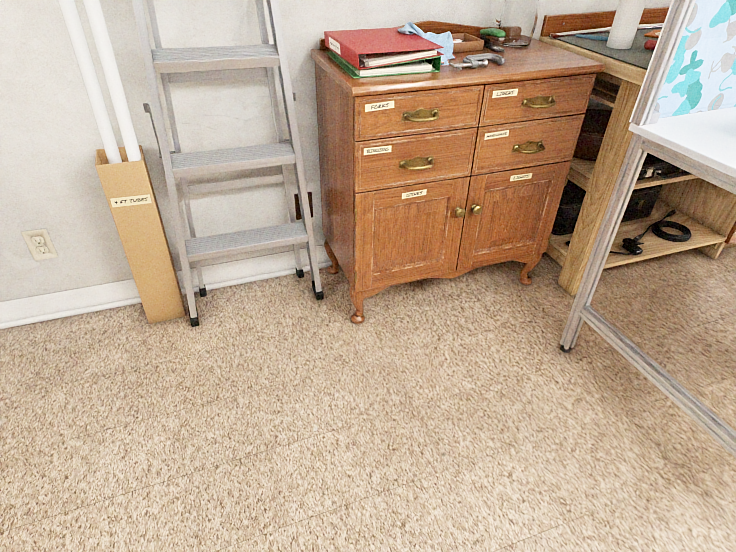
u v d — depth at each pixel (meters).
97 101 1.450
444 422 1.518
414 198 1.595
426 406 1.564
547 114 1.586
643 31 1.961
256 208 1.899
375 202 1.551
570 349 1.764
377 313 1.913
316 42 1.636
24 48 1.390
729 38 1.268
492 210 1.744
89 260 1.790
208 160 1.569
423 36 1.520
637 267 2.201
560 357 1.750
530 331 1.853
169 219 1.805
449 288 2.049
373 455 1.422
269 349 1.746
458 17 1.754
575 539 1.254
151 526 1.254
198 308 1.912
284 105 1.610
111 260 1.818
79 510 1.285
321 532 1.249
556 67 1.507
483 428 1.505
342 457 1.415
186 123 1.638
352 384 1.628
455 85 1.405
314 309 1.923
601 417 1.550
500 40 1.628
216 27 1.514
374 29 1.591
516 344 1.796
